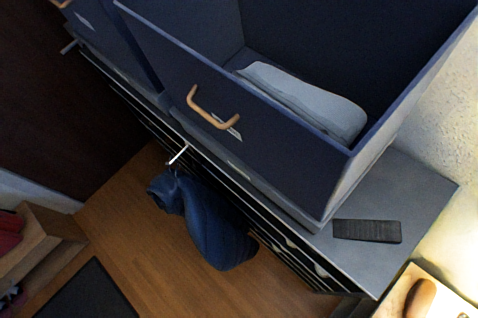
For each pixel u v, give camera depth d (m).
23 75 1.398
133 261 1.974
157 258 1.953
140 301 1.853
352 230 0.575
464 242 0.751
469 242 0.735
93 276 1.972
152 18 0.488
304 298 1.697
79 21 0.724
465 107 0.464
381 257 0.557
